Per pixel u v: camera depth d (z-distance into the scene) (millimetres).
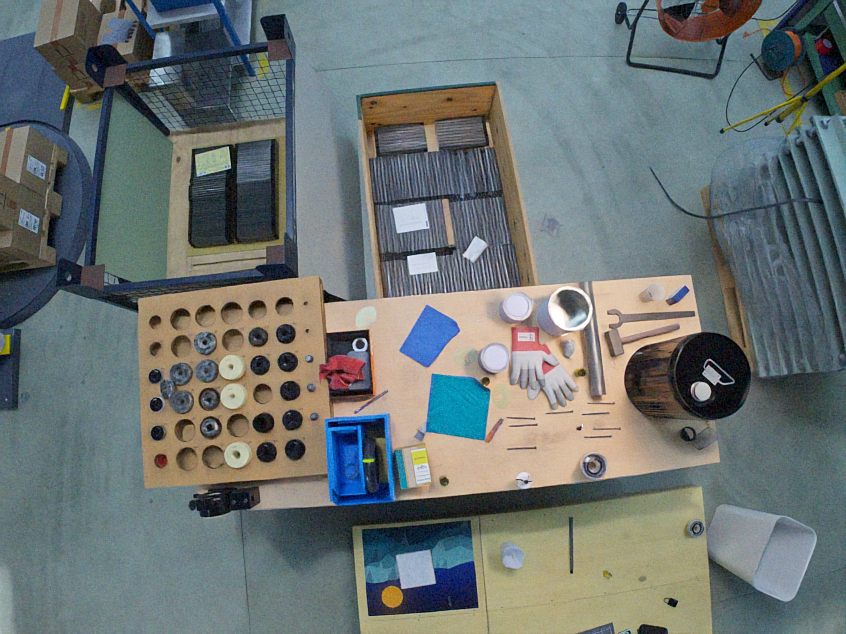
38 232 2401
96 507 2377
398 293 2322
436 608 2180
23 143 2294
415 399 1618
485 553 2227
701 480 2406
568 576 2205
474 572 2210
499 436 1596
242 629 2274
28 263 2455
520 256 2300
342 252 2333
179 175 2553
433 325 1660
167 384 1523
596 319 1619
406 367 1637
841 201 1667
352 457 1519
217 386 1557
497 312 1671
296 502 1557
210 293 1613
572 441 1593
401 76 2827
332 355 1628
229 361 1540
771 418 2461
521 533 2244
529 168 2717
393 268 2349
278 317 1599
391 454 1515
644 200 2686
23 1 3006
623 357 1643
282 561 2339
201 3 2294
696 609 2165
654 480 2409
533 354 1602
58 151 2566
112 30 2503
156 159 2410
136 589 2302
